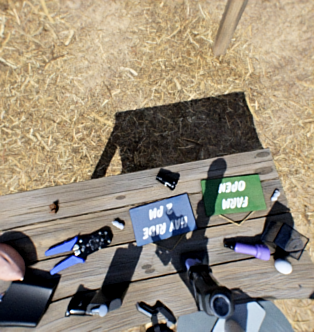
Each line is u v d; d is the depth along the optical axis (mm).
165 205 728
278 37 1819
